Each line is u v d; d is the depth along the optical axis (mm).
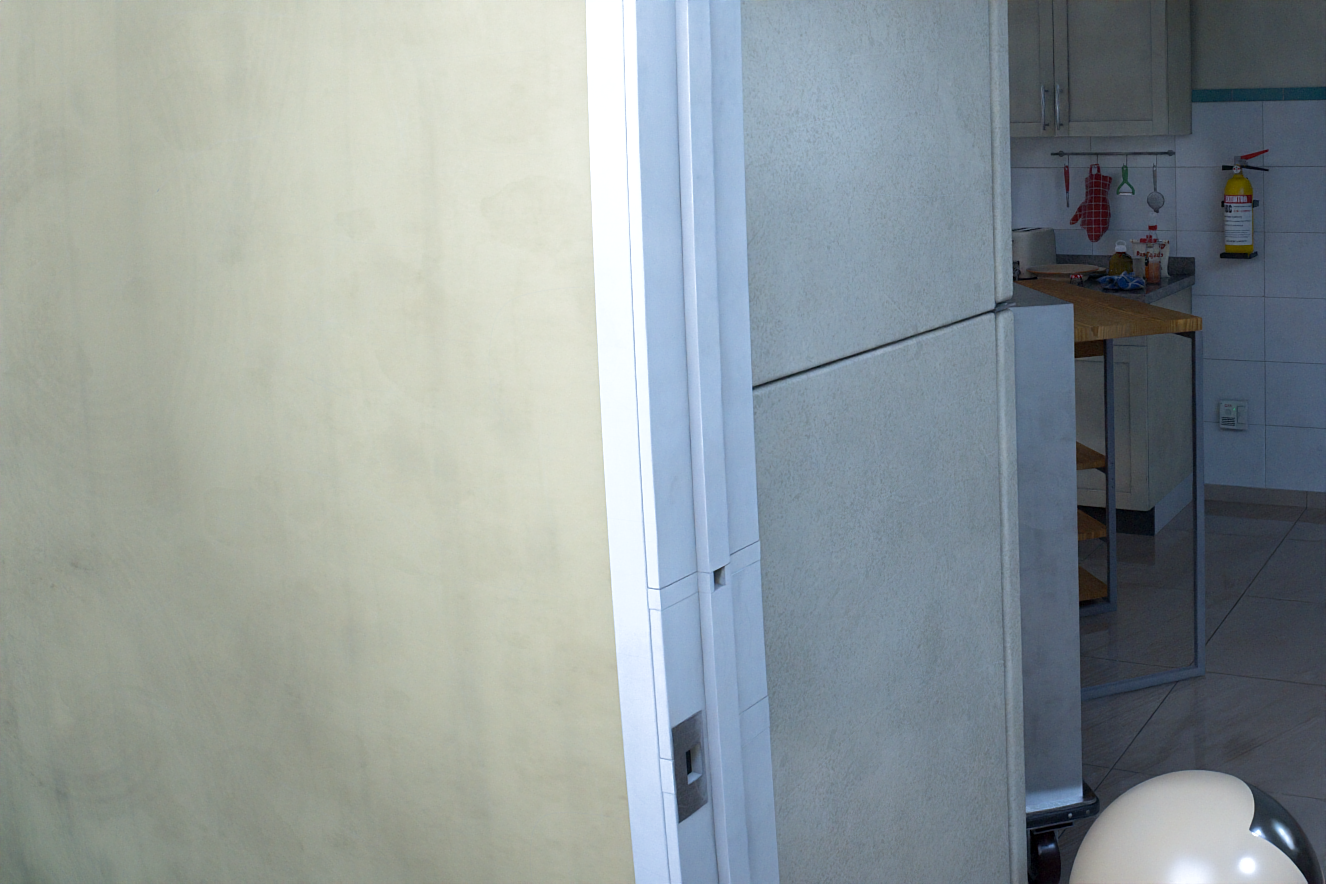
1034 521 2396
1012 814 1777
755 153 1224
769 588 1242
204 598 1197
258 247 1132
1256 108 5087
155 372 1201
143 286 1200
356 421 1099
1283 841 1606
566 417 1012
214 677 1201
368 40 1067
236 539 1171
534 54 1003
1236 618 3954
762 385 1246
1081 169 5354
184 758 1232
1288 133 5048
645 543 985
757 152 1227
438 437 1064
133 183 1197
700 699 1026
